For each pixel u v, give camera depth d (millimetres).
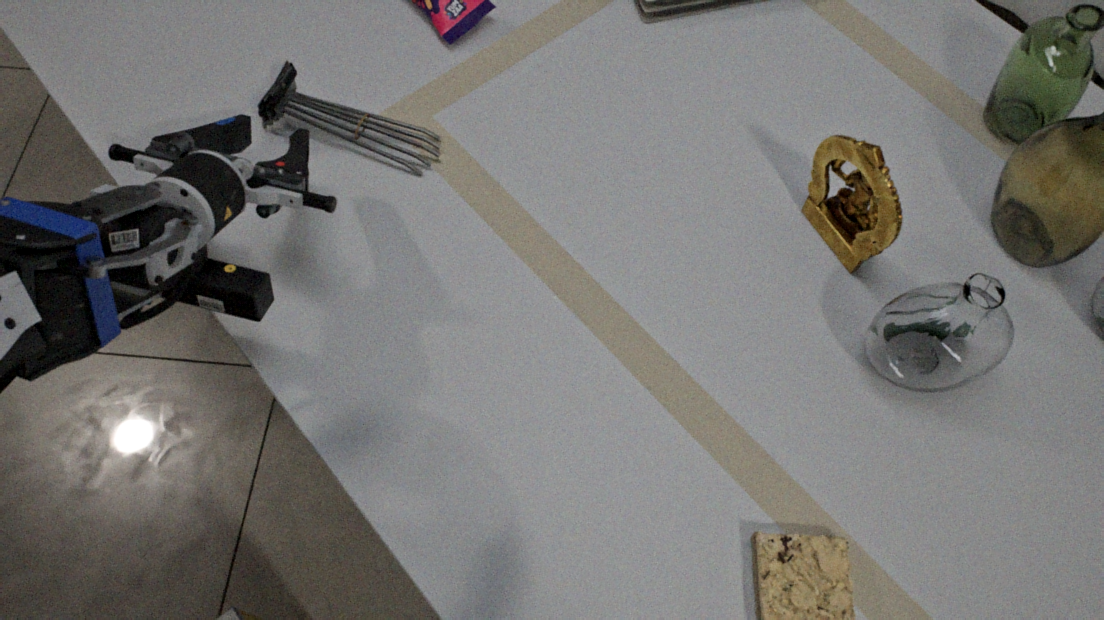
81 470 1405
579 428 679
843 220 730
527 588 625
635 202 773
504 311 725
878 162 643
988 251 750
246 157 795
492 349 709
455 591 624
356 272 741
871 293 732
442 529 644
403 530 644
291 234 758
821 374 699
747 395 691
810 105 822
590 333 716
